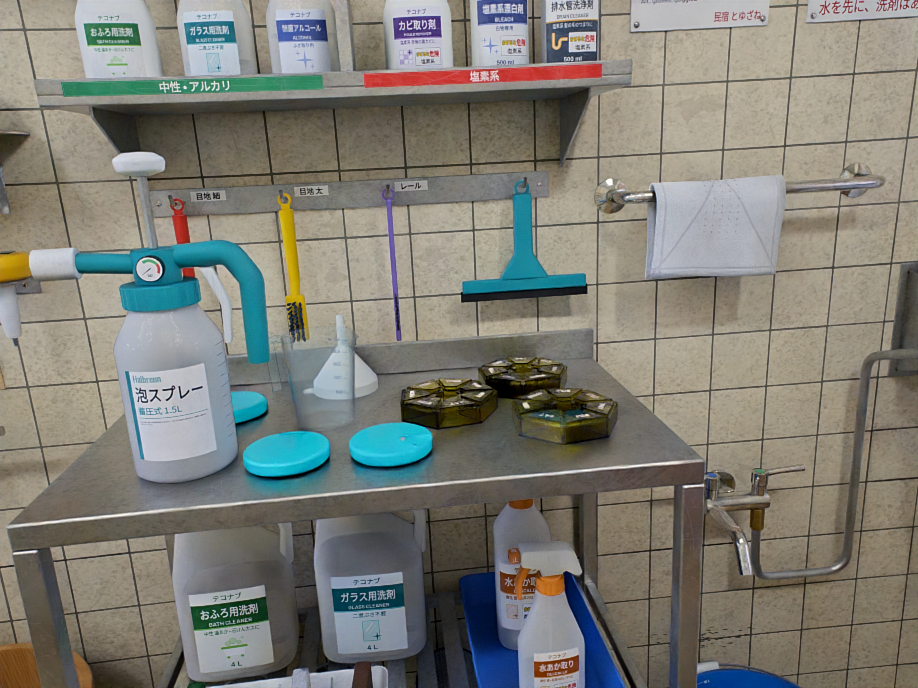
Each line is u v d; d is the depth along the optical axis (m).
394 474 0.749
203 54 0.877
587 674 1.009
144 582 1.173
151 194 1.014
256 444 0.805
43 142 0.986
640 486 0.750
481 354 1.116
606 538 1.246
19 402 1.075
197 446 0.749
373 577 1.014
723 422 1.211
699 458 0.752
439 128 1.036
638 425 0.849
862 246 1.154
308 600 1.214
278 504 0.711
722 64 1.056
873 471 1.267
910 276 1.166
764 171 1.104
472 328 1.120
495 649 1.068
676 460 0.750
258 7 0.970
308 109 1.006
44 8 0.945
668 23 1.029
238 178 1.025
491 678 1.010
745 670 1.256
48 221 1.013
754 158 1.097
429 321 1.110
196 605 0.995
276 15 0.875
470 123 1.039
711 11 1.032
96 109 0.856
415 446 0.776
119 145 0.919
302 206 1.040
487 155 1.053
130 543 1.153
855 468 1.219
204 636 1.009
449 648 1.081
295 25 0.878
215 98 0.837
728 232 1.019
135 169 0.697
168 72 0.979
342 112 1.016
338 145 1.027
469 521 1.209
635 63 1.042
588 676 1.005
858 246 1.153
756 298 1.158
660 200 0.995
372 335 1.106
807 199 1.124
